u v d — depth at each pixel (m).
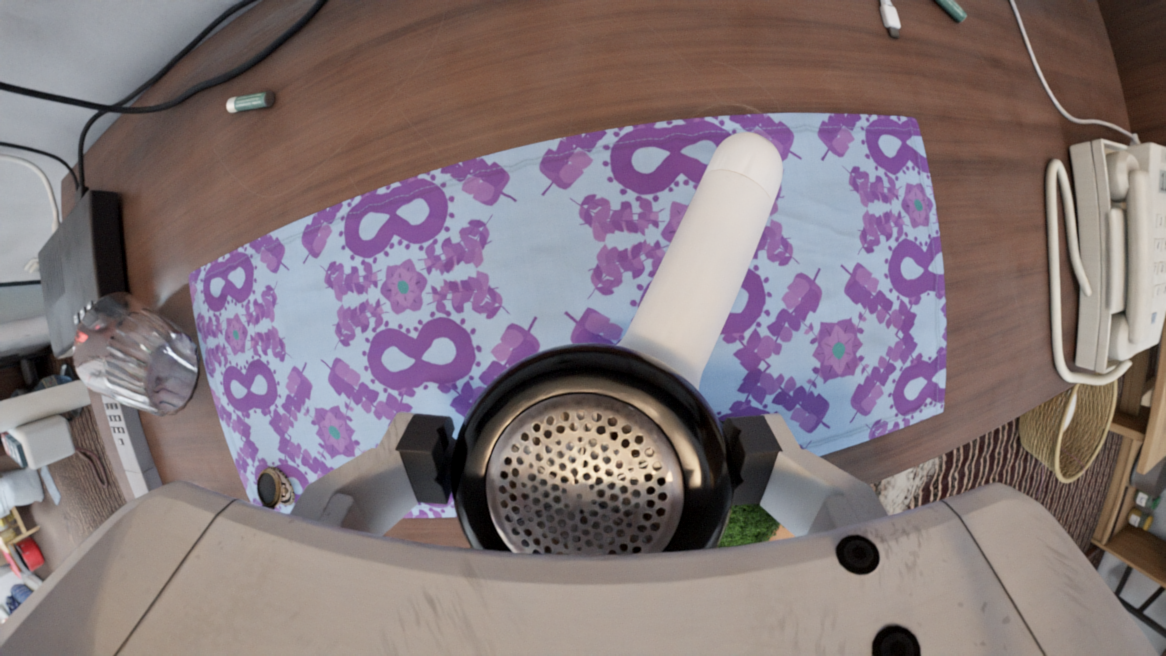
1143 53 0.127
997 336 0.197
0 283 0.474
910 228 0.188
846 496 0.071
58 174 0.198
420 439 0.091
